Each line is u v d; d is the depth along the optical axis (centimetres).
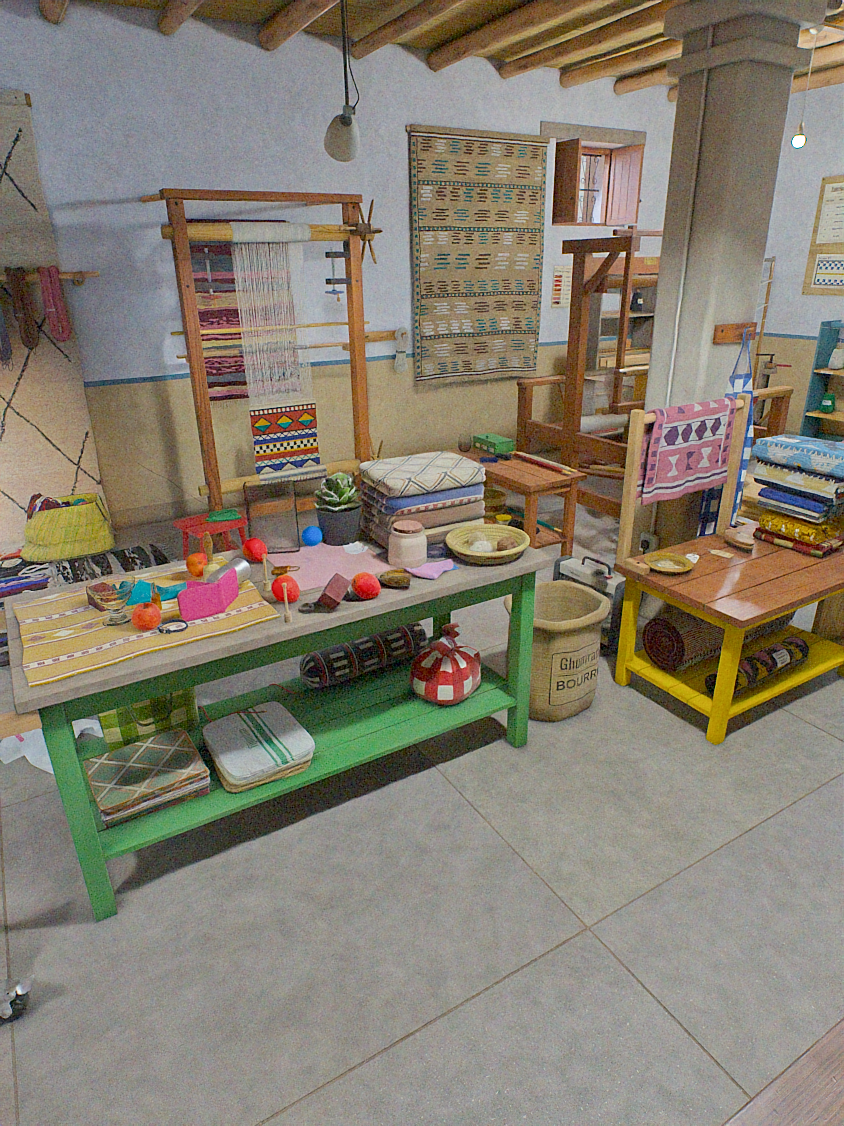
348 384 514.0
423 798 223.6
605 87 540.0
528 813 216.7
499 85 496.3
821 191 571.6
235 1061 149.8
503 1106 140.8
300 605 188.4
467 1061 149.1
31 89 366.5
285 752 205.2
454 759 241.2
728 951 171.6
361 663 248.4
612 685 281.6
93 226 401.3
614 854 200.9
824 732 250.8
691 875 193.3
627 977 166.0
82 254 403.1
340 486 222.6
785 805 217.5
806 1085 71.6
